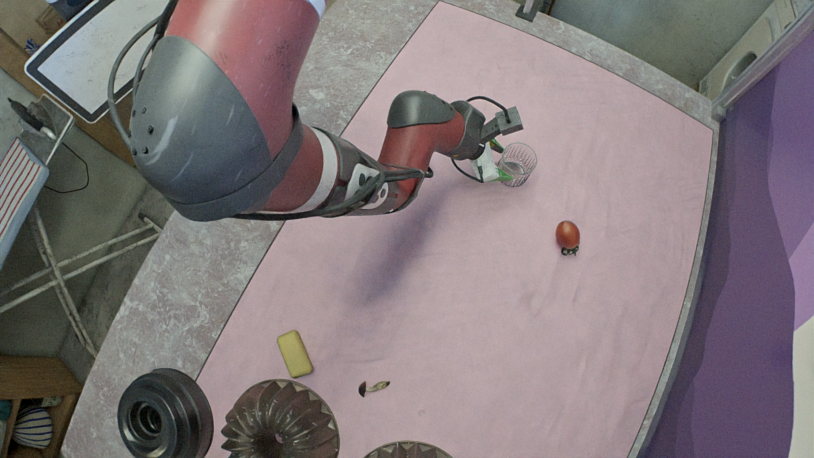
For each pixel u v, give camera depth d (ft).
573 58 3.235
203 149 0.642
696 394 1.929
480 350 2.457
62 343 4.756
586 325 2.484
